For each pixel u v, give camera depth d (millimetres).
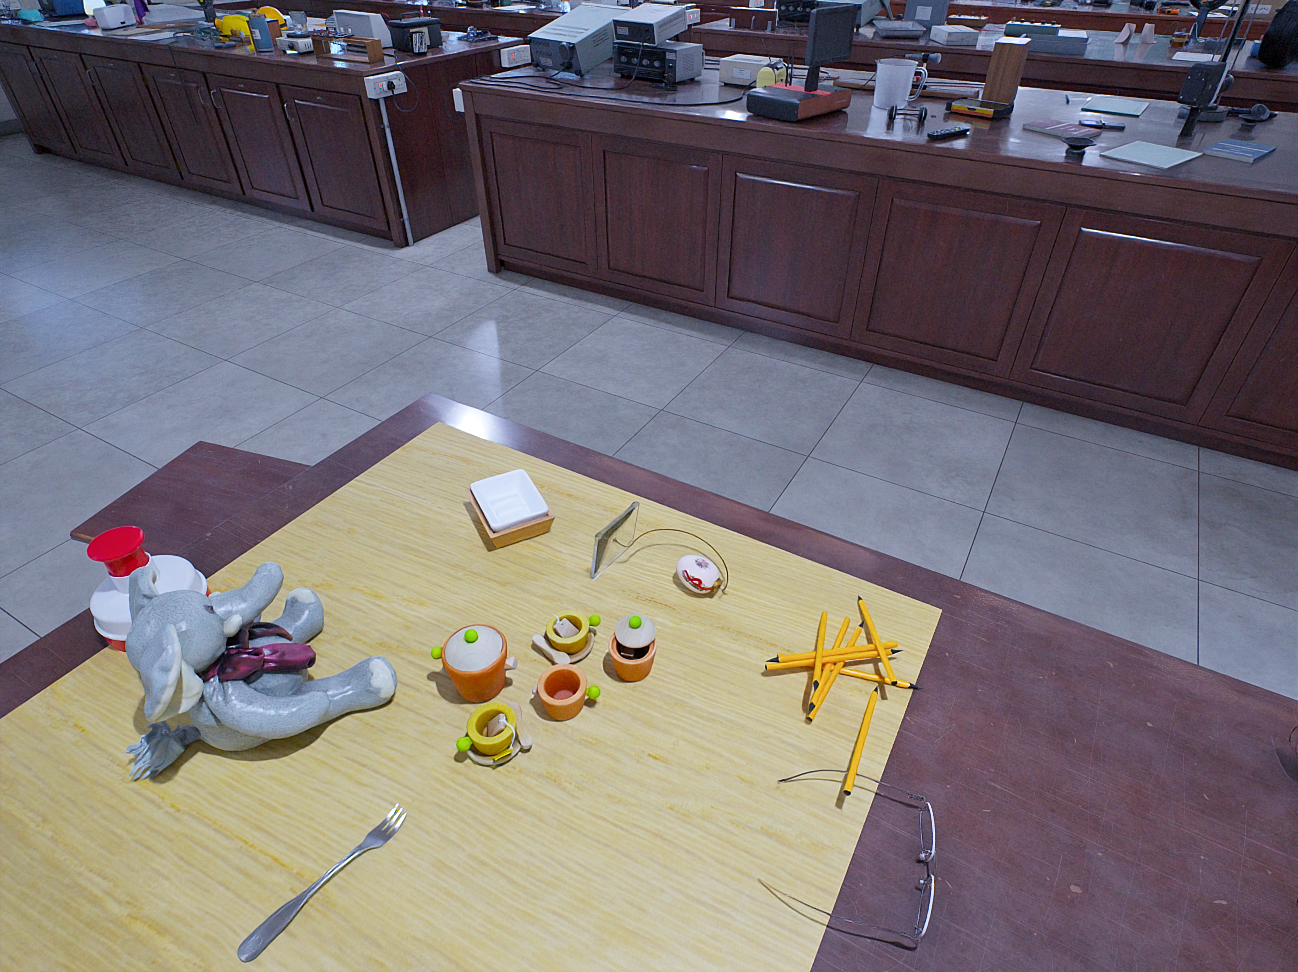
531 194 3502
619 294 3616
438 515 1126
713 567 982
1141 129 2700
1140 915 685
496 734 799
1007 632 951
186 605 730
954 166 2514
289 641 850
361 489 1175
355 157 3928
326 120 3888
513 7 5699
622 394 2928
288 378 3016
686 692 876
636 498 1160
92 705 858
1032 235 2527
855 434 2714
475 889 700
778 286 3110
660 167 3089
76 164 5438
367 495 1163
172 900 692
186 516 1397
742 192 2966
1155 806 768
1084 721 848
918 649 927
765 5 7144
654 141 3039
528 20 5480
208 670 755
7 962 651
